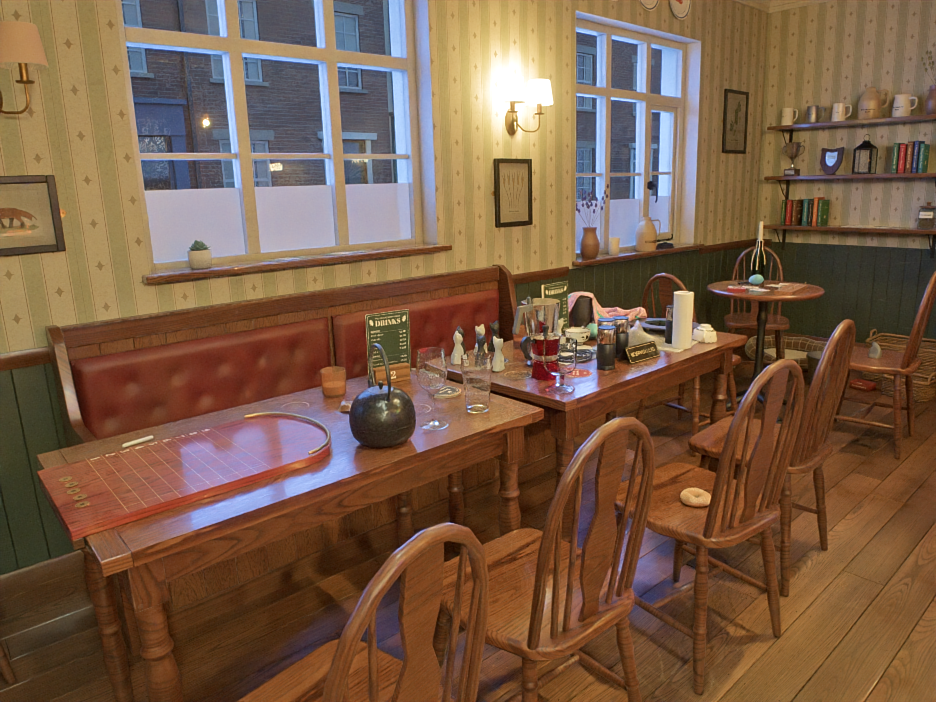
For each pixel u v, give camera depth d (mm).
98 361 2127
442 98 3000
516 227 3443
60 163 2053
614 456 1253
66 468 1430
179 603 2045
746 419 2494
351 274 2830
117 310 2235
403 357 2118
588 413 2015
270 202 2687
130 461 1461
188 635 2034
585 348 2434
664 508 1833
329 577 2334
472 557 955
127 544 1146
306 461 1459
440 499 2725
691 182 4551
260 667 1889
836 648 1881
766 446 1679
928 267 4374
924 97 4211
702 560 1703
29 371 2086
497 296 3274
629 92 4066
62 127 2040
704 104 4452
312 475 1413
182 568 1243
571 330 2529
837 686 1736
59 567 2216
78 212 2109
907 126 4315
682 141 4536
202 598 2091
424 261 3079
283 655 1938
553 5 3371
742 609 2079
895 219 4473
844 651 1867
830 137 4689
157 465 1436
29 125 1981
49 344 2056
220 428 1656
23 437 2103
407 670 889
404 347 2112
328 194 2856
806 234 4941
